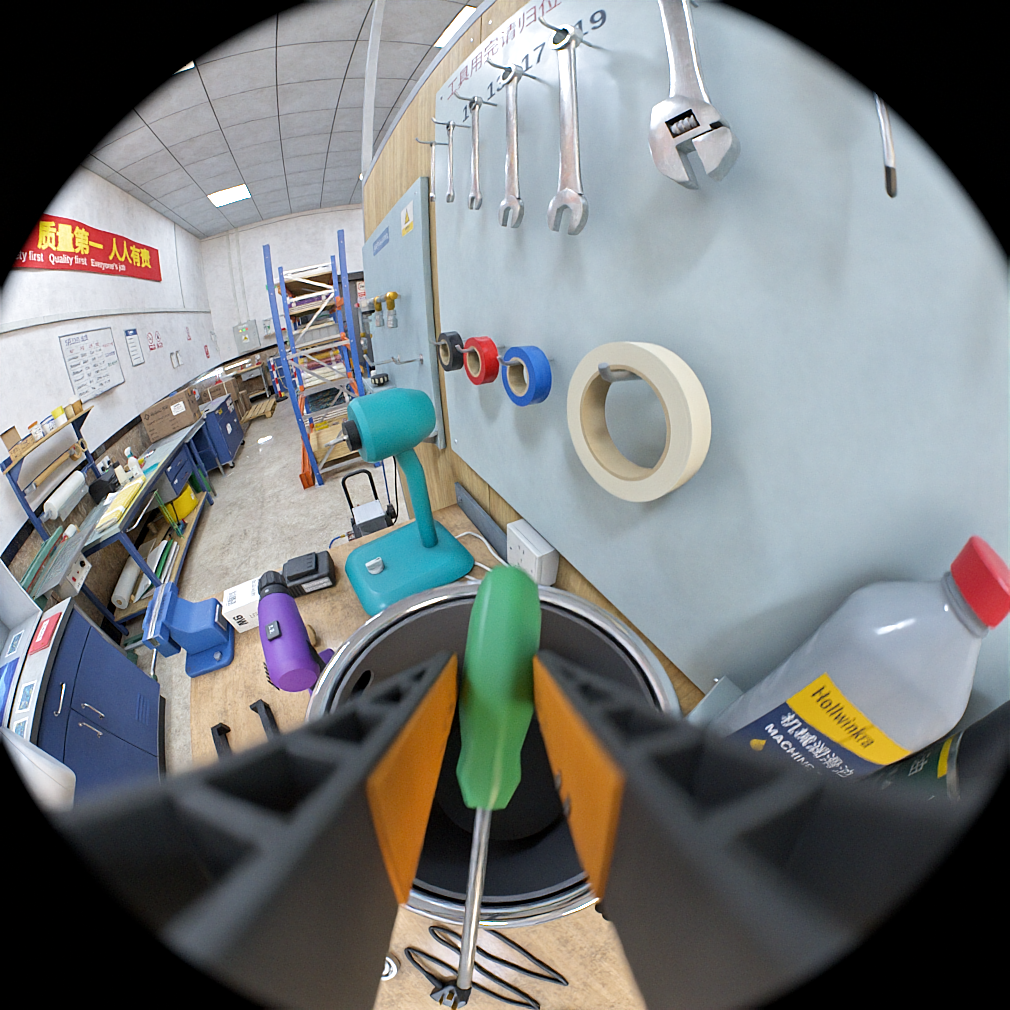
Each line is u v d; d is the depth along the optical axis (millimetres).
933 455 66
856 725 75
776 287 112
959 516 56
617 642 198
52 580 402
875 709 67
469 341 359
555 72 100
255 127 835
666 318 187
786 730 115
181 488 1733
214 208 1952
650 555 290
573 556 411
